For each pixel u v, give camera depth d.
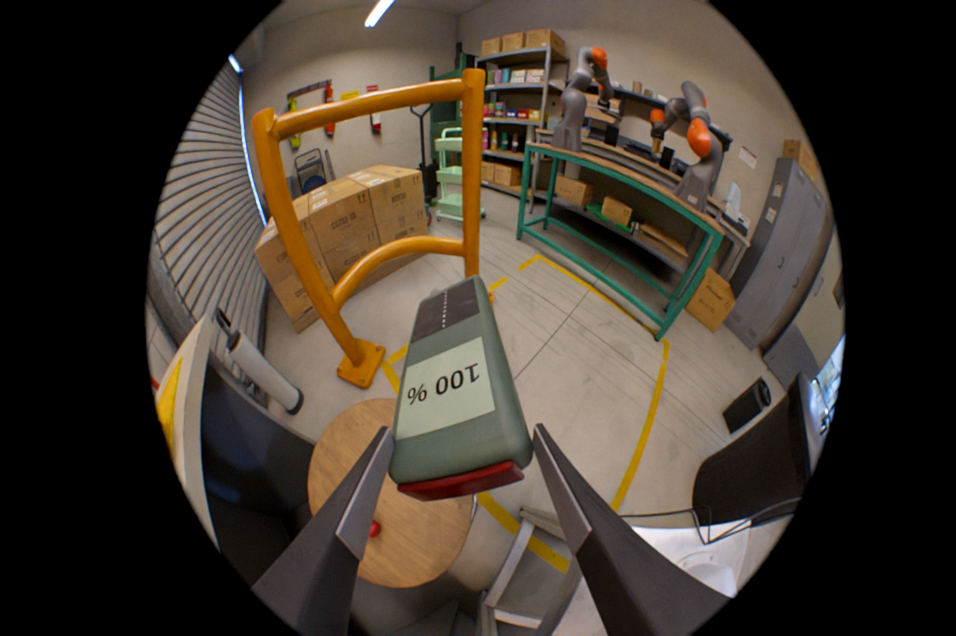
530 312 1.223
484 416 0.085
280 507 0.295
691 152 1.122
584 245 1.857
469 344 0.126
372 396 0.815
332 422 0.295
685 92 0.461
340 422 0.296
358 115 0.472
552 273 1.499
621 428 0.767
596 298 1.347
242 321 0.659
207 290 0.318
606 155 1.361
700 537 0.089
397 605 0.244
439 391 0.105
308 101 1.183
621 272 1.605
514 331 1.122
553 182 1.662
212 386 0.113
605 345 1.082
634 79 1.094
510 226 1.993
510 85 1.692
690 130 0.522
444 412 0.093
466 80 0.462
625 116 1.442
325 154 1.819
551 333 1.125
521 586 0.360
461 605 0.295
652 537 0.126
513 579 0.382
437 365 0.121
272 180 0.278
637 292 1.437
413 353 0.140
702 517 0.333
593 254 1.757
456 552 0.191
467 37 1.821
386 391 0.842
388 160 2.714
